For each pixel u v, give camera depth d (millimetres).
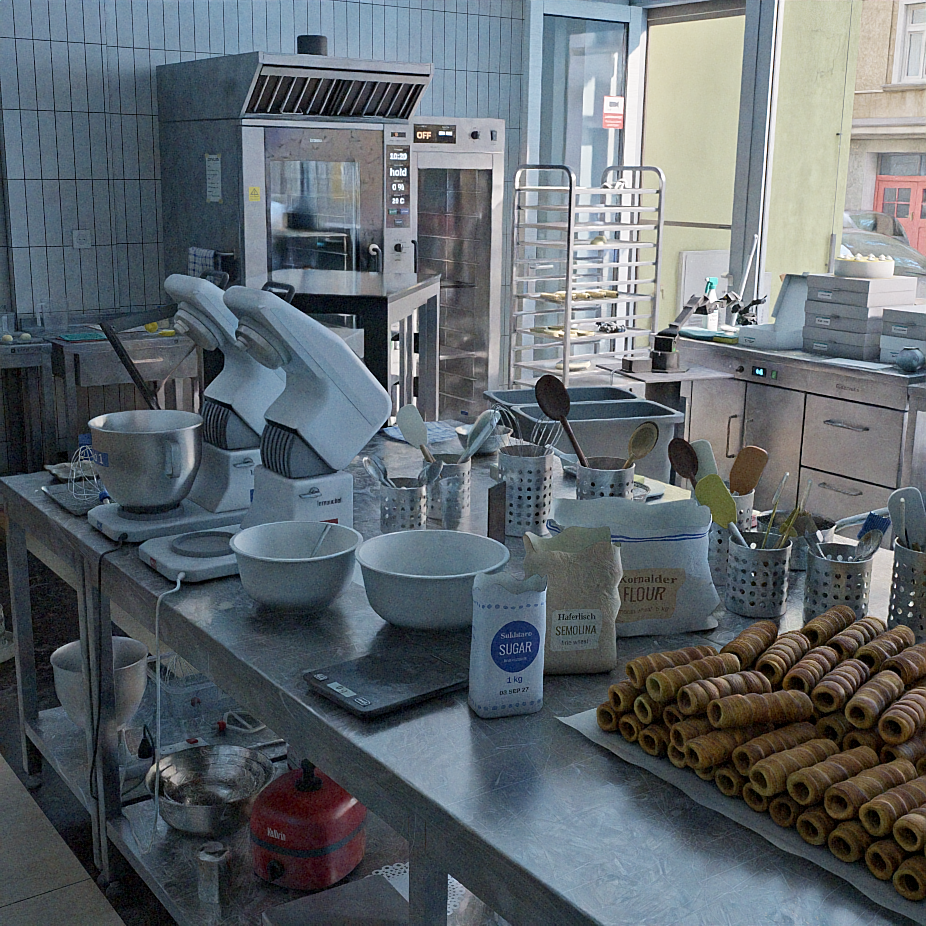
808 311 5180
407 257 5743
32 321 5640
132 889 2813
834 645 1791
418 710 1801
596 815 1517
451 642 2059
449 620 2037
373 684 1838
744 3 6289
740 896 1352
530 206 6123
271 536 2300
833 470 4972
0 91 5391
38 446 5743
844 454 4918
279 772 2951
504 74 7004
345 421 2472
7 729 3593
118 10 5678
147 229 5968
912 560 2002
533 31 6338
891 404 4712
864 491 4862
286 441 2452
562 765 1642
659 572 2064
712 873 1395
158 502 2594
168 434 2542
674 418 3836
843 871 1401
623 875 1389
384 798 1664
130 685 3083
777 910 1327
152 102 5857
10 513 3055
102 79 5630
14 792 3236
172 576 2317
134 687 3096
